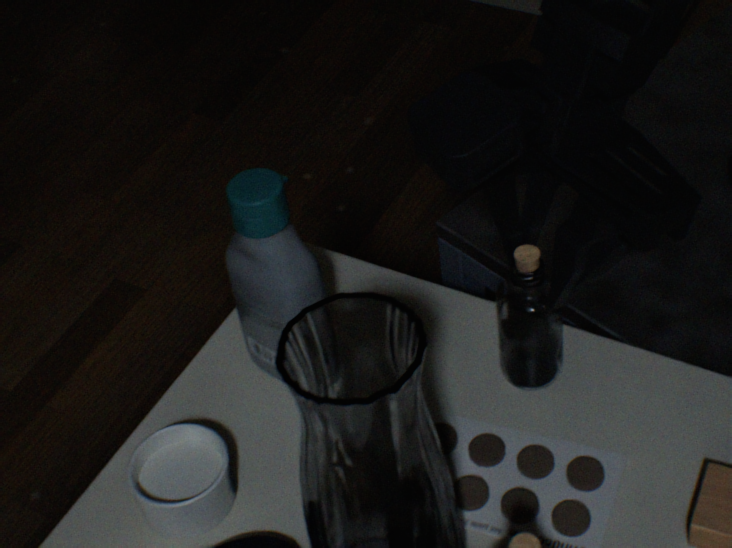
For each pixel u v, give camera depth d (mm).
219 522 753
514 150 638
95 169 2241
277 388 826
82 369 1901
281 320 777
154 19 2567
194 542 748
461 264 997
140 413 1826
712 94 1061
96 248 2091
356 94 2310
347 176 2149
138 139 2288
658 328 885
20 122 2367
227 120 2298
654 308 899
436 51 2376
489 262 961
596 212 680
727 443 755
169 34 2521
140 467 762
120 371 1889
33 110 2390
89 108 2374
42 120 2364
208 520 744
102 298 2005
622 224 667
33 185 2229
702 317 887
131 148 2272
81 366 1906
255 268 763
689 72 1086
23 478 1766
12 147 2315
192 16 2558
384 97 2294
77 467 1769
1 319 1997
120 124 2327
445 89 645
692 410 775
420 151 646
